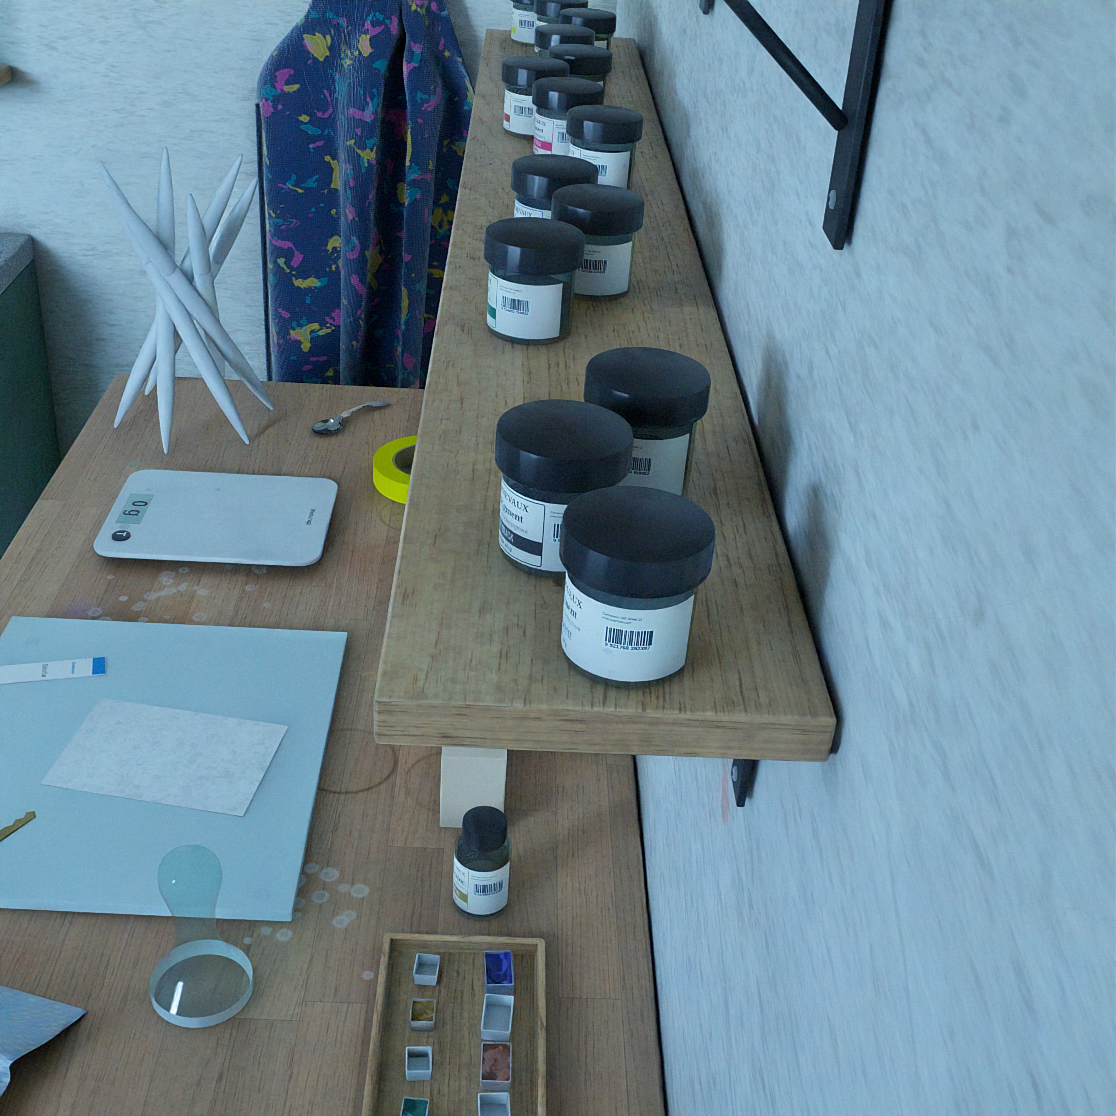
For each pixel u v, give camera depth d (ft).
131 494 4.628
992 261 1.154
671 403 1.840
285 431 5.225
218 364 5.341
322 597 4.286
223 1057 2.819
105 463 4.923
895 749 1.366
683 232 2.994
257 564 4.394
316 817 3.448
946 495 1.248
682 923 2.739
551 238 2.351
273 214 6.297
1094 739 0.915
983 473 1.154
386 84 6.022
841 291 1.681
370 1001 2.970
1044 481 1.022
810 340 1.841
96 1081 2.747
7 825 3.286
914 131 1.399
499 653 1.623
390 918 3.178
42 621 4.006
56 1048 2.807
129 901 3.109
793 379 1.939
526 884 3.300
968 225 1.220
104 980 2.966
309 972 3.026
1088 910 0.909
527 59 3.551
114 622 4.026
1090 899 0.907
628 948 3.148
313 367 6.667
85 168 6.377
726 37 2.720
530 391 2.246
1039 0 1.069
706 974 2.421
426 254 6.283
